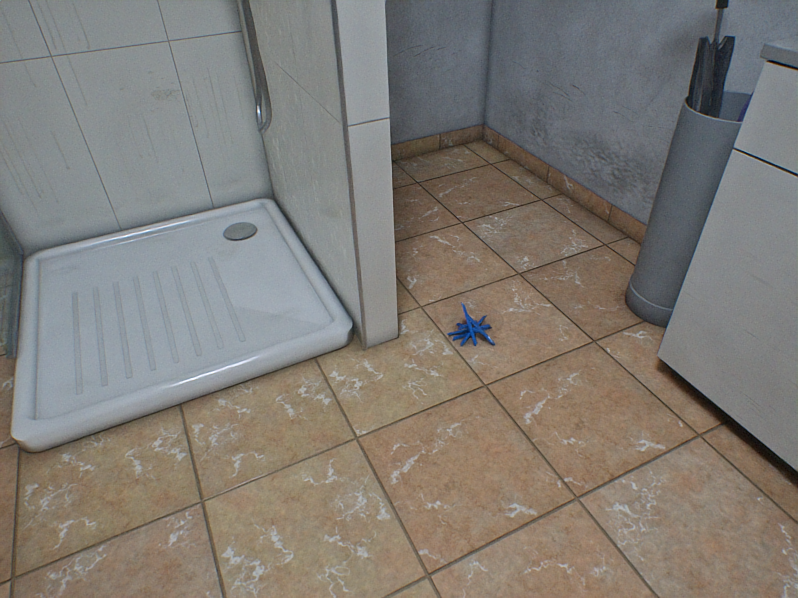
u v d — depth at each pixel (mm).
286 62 1331
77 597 997
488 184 2158
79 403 1300
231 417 1302
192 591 1000
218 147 1837
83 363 1402
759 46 1312
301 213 1676
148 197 1828
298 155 1496
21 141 1586
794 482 1141
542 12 1922
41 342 1466
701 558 1025
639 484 1144
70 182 1700
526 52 2057
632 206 1810
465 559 1032
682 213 1319
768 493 1123
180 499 1141
